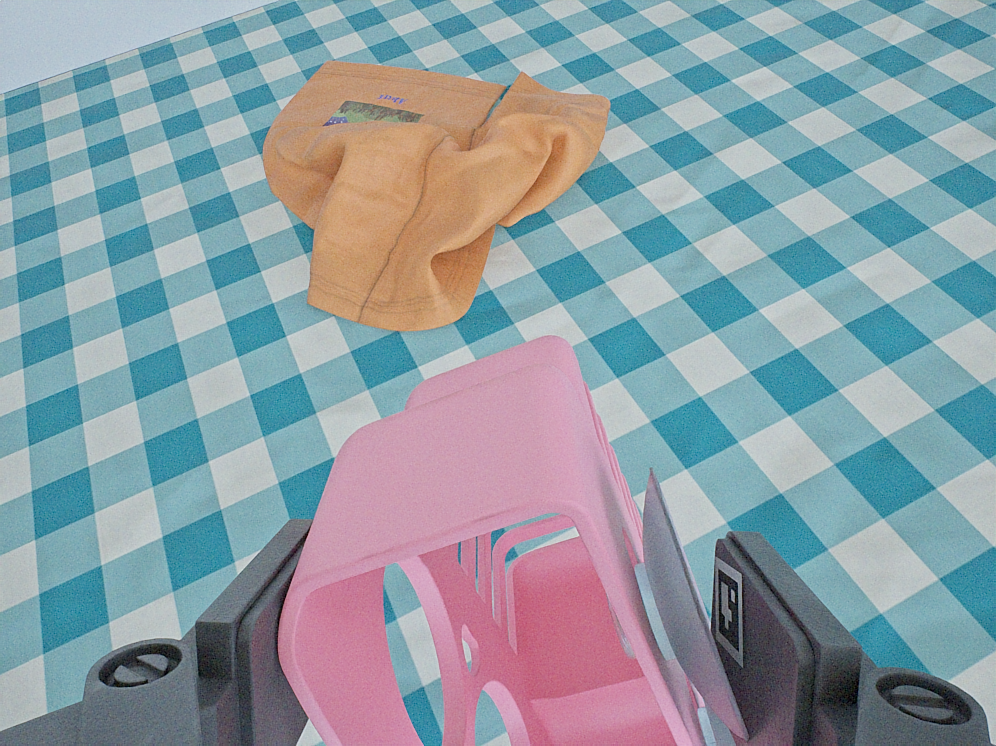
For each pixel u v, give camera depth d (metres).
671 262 0.446
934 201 0.452
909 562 0.321
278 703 0.100
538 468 0.098
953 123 0.494
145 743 0.069
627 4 0.639
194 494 0.385
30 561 0.372
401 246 0.468
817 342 0.398
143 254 0.509
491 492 0.097
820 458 0.356
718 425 0.374
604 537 0.100
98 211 0.545
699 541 0.338
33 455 0.413
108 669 0.084
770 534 0.336
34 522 0.386
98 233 0.529
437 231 0.452
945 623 0.304
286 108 0.597
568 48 0.606
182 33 0.702
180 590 0.353
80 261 0.512
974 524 0.328
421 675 0.316
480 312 0.439
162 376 0.438
